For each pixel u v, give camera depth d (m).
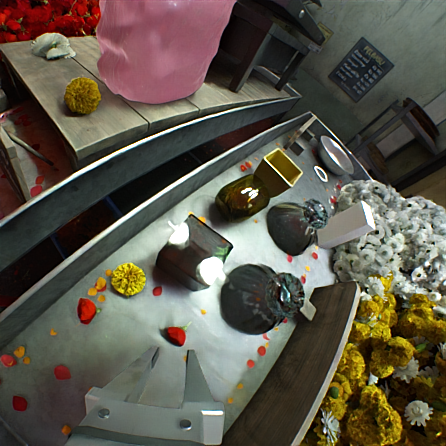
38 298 0.162
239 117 0.438
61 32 0.270
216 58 0.505
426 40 0.976
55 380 0.165
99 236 0.199
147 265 0.283
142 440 0.052
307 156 0.640
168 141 0.302
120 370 0.205
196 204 0.363
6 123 0.246
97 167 0.214
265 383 0.257
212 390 0.235
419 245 0.320
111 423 0.059
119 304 0.244
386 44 1.225
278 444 0.147
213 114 0.334
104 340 0.215
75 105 0.178
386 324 0.264
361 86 1.676
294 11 0.220
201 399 0.100
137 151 0.258
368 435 0.125
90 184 0.228
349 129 2.123
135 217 0.239
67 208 0.221
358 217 0.354
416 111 0.807
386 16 1.057
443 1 0.716
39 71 0.197
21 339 0.167
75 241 0.771
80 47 0.268
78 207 0.241
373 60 1.405
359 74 1.602
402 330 0.245
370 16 1.141
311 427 0.176
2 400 0.125
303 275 0.394
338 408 0.166
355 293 0.271
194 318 0.277
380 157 1.179
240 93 0.408
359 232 0.357
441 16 0.790
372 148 1.209
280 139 0.609
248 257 0.359
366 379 0.197
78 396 0.168
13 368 0.147
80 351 0.195
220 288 0.313
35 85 0.184
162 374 0.223
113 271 0.243
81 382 0.178
